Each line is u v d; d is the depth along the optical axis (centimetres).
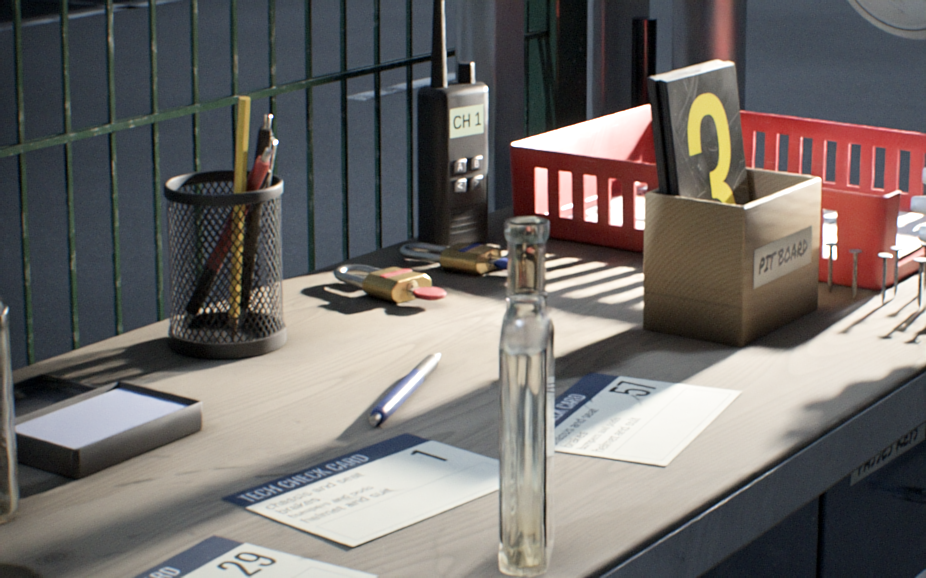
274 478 116.5
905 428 137.9
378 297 153.4
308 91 184.9
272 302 139.6
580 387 133.4
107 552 105.3
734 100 151.2
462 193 167.5
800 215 148.2
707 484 116.7
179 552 105.6
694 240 143.2
